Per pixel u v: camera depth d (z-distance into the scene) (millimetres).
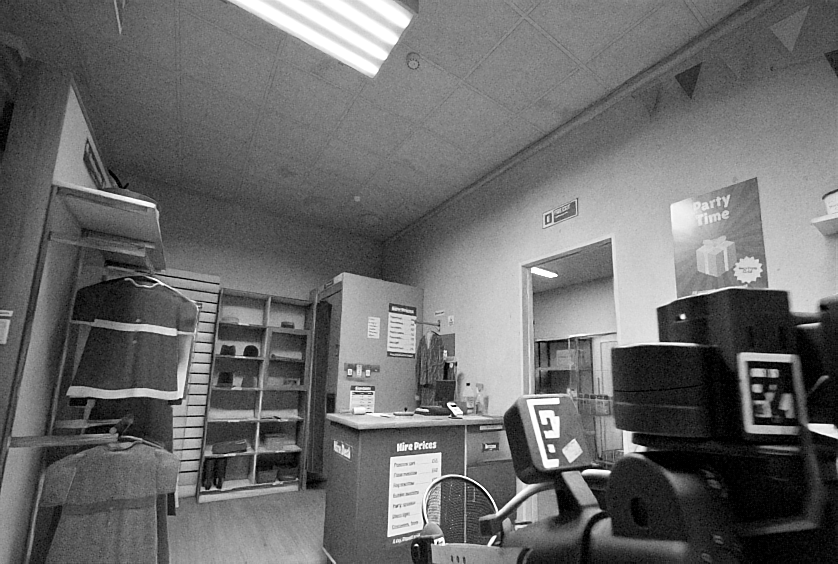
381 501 2405
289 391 4776
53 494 1828
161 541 2130
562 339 6634
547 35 2302
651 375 176
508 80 2656
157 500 2140
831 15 1777
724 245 2039
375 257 5738
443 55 2473
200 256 4391
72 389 1919
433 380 4024
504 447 3083
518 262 3339
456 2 2124
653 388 175
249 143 3505
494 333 3504
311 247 5176
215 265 4470
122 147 3650
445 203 4456
